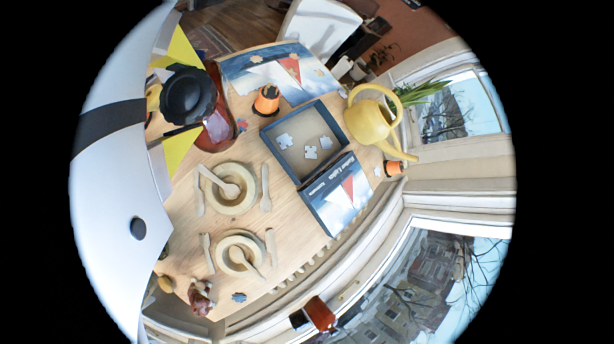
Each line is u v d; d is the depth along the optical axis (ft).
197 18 2.094
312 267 2.253
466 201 0.916
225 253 0.949
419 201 1.891
